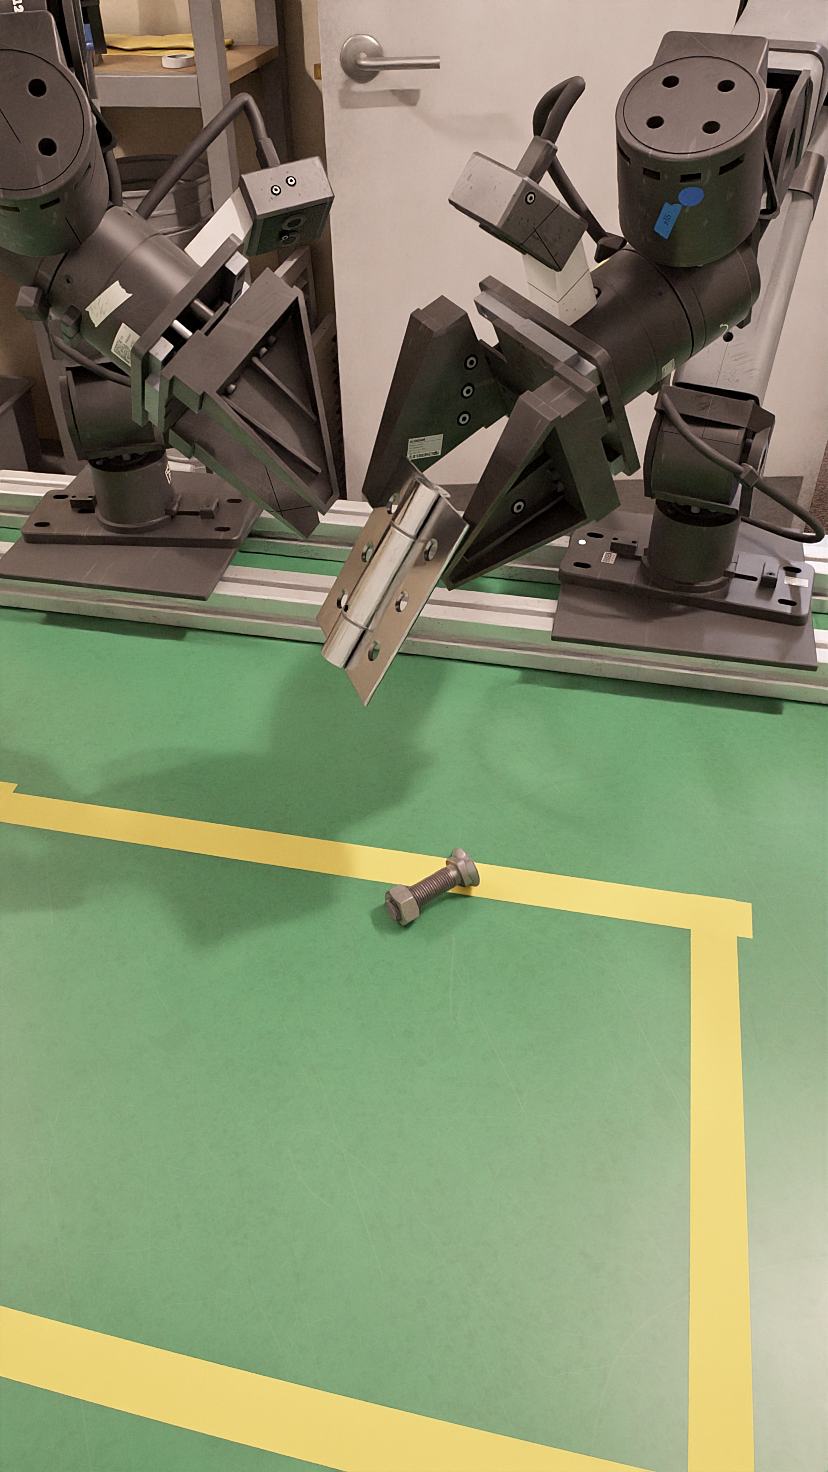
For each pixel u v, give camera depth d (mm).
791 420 1960
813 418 1958
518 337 470
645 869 657
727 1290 469
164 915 636
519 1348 453
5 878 660
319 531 908
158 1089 550
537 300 476
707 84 412
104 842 682
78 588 853
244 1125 534
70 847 679
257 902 643
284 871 661
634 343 475
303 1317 465
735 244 448
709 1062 555
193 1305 469
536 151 427
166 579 827
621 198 447
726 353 692
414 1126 532
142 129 1958
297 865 664
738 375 689
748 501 720
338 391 2180
